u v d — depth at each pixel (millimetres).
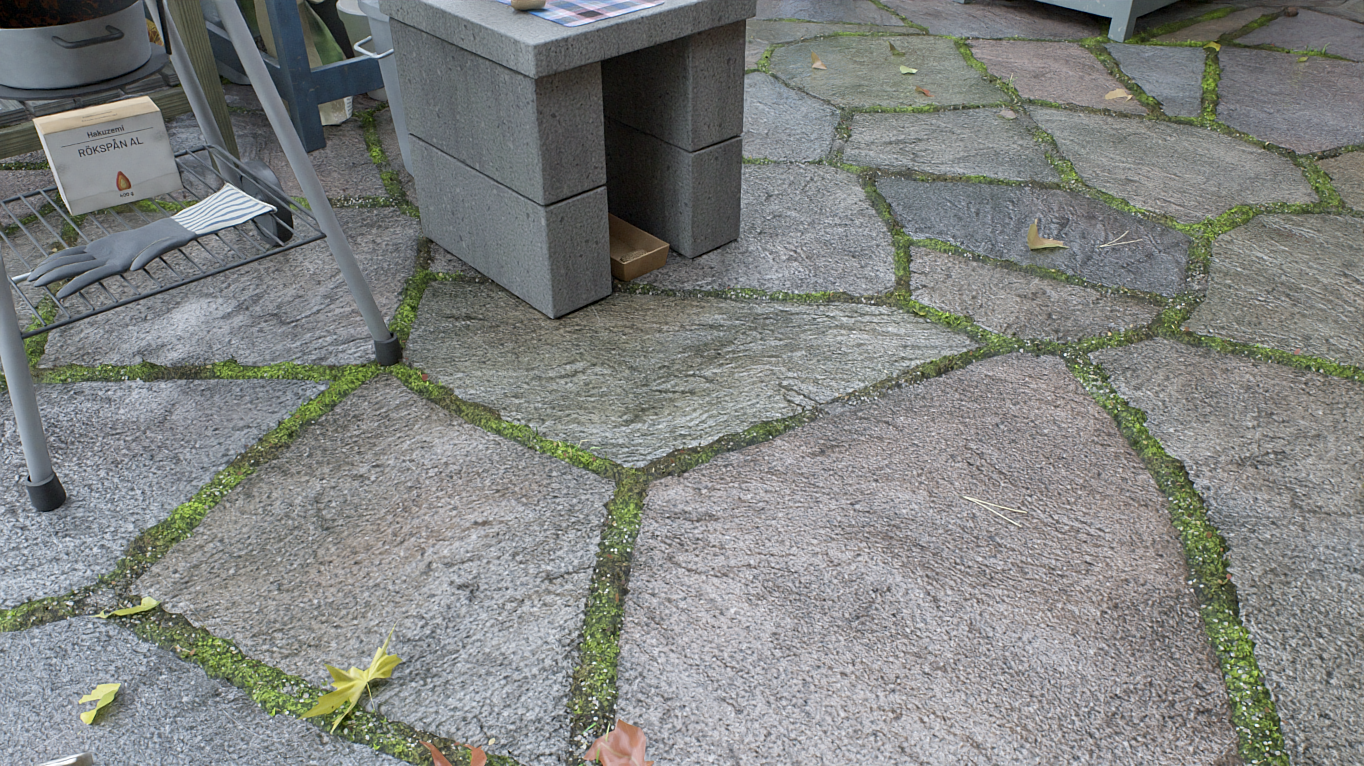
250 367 1547
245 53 1298
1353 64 2612
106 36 1206
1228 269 1777
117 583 1199
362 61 2199
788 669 1095
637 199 1851
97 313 1277
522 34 1418
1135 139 2233
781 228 1906
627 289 1730
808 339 1608
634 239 1833
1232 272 1769
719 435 1418
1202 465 1359
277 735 1033
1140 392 1490
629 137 1798
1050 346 1580
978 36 2794
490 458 1381
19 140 1845
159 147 1501
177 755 1015
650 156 1775
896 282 1743
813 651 1114
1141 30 2838
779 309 1679
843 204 1985
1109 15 2750
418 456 1385
